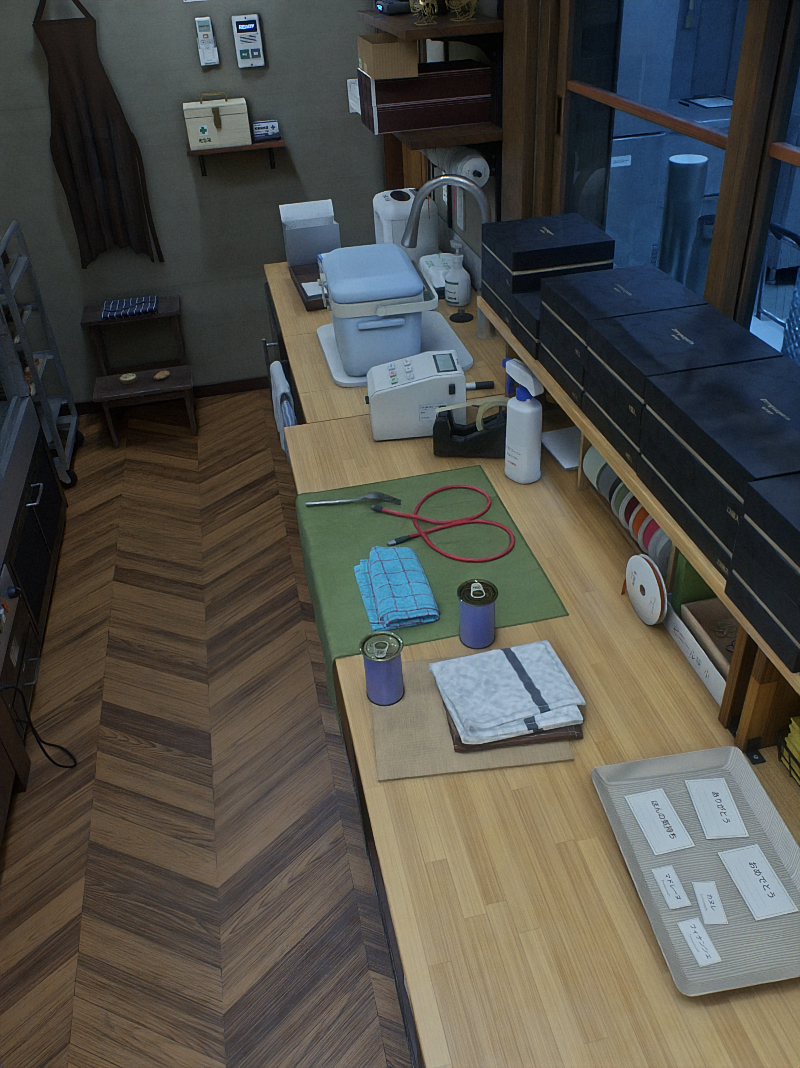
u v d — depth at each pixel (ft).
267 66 10.869
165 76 10.692
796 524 2.647
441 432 5.683
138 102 10.787
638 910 3.102
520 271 5.017
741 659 3.516
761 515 2.804
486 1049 2.749
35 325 12.037
